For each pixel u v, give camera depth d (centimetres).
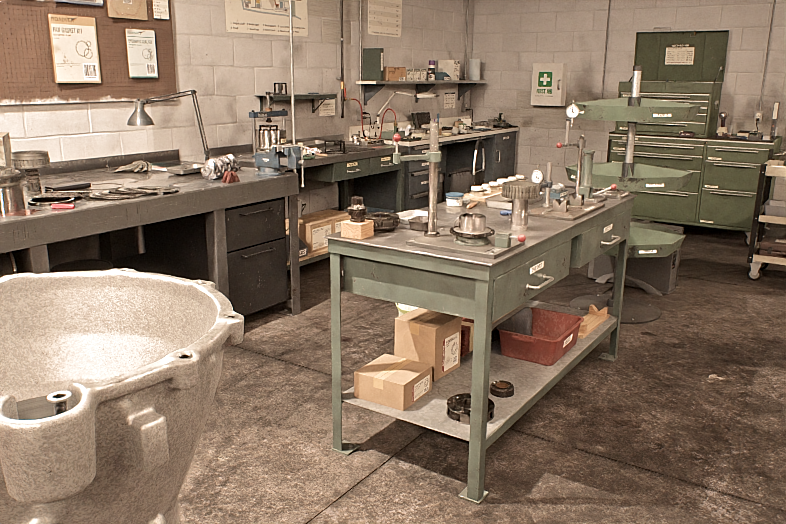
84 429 65.0
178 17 472.7
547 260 275.2
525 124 797.6
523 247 252.6
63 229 309.6
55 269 377.3
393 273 259.2
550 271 279.8
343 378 359.2
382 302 478.4
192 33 484.2
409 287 256.5
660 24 698.0
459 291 245.1
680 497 260.6
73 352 106.7
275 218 426.9
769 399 340.4
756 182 623.8
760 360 387.0
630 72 723.5
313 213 561.4
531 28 770.6
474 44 811.3
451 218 301.8
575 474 274.9
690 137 646.4
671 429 310.6
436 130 250.6
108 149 444.2
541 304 402.5
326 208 635.3
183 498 257.0
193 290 101.2
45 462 62.8
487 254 236.6
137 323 107.0
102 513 76.8
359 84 647.9
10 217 295.0
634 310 459.7
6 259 297.3
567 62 756.7
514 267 249.0
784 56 646.0
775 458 287.9
